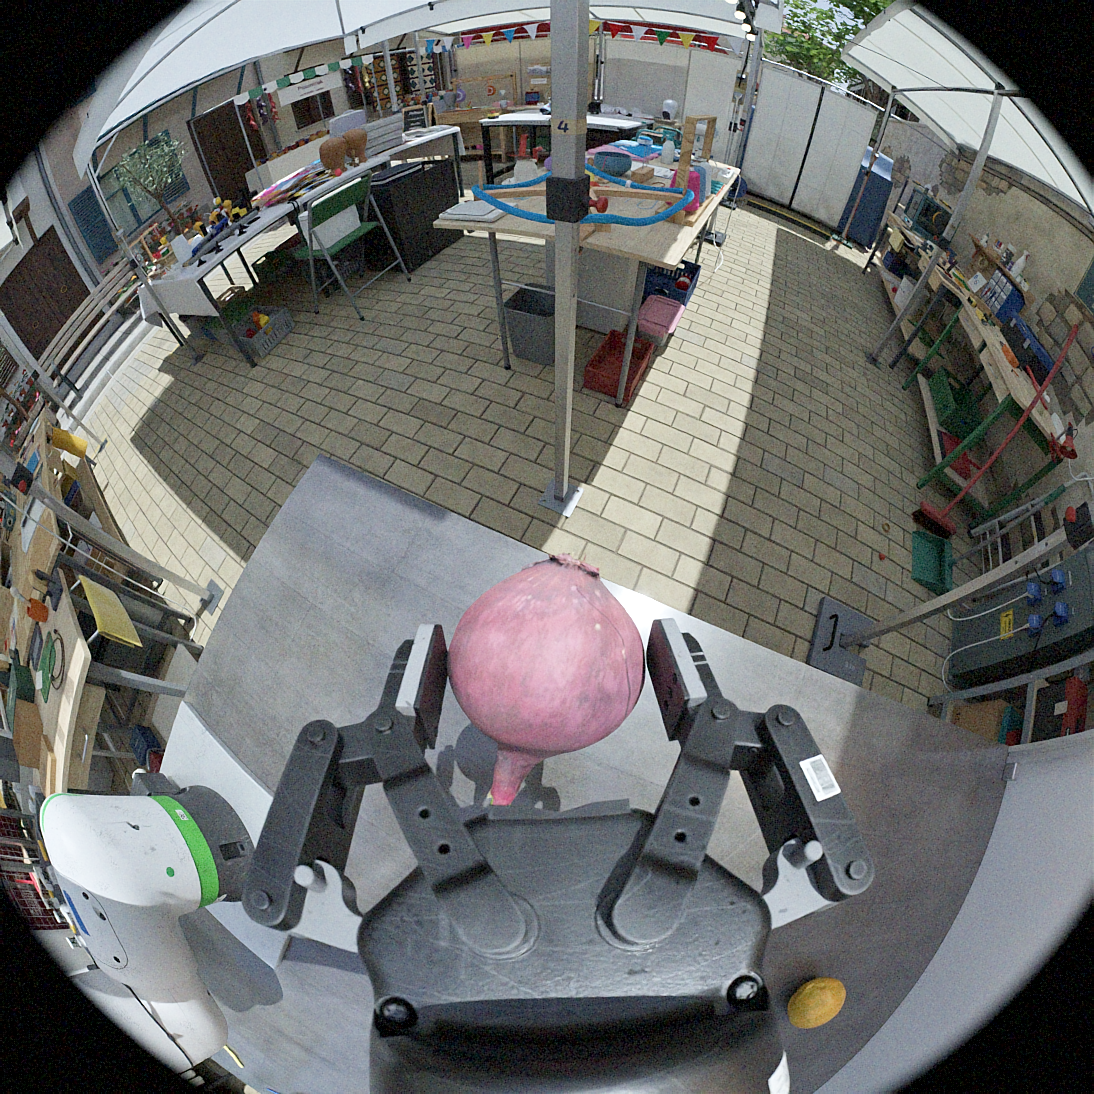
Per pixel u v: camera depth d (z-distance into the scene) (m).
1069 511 0.261
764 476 1.428
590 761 0.337
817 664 1.099
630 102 2.405
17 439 1.175
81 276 1.514
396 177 1.515
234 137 2.317
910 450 1.521
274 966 0.188
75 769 0.331
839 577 1.258
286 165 2.795
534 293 1.547
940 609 0.689
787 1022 0.153
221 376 1.787
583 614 0.122
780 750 0.081
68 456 1.720
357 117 1.475
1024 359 0.768
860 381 1.707
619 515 1.361
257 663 0.367
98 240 1.421
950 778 0.280
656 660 0.128
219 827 0.242
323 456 0.478
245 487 1.438
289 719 0.344
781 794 0.086
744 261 2.185
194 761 0.297
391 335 1.789
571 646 0.115
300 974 0.199
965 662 0.994
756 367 1.687
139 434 1.666
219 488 1.449
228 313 1.768
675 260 0.808
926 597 1.207
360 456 1.477
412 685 0.104
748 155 2.465
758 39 0.903
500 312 1.359
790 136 1.992
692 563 1.289
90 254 1.449
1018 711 0.623
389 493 0.452
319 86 2.021
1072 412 0.579
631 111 2.515
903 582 1.239
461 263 2.084
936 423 1.393
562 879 0.059
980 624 0.975
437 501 1.388
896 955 0.164
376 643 0.382
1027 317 0.809
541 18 1.468
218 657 0.367
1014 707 0.634
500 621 0.121
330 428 1.548
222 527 1.361
